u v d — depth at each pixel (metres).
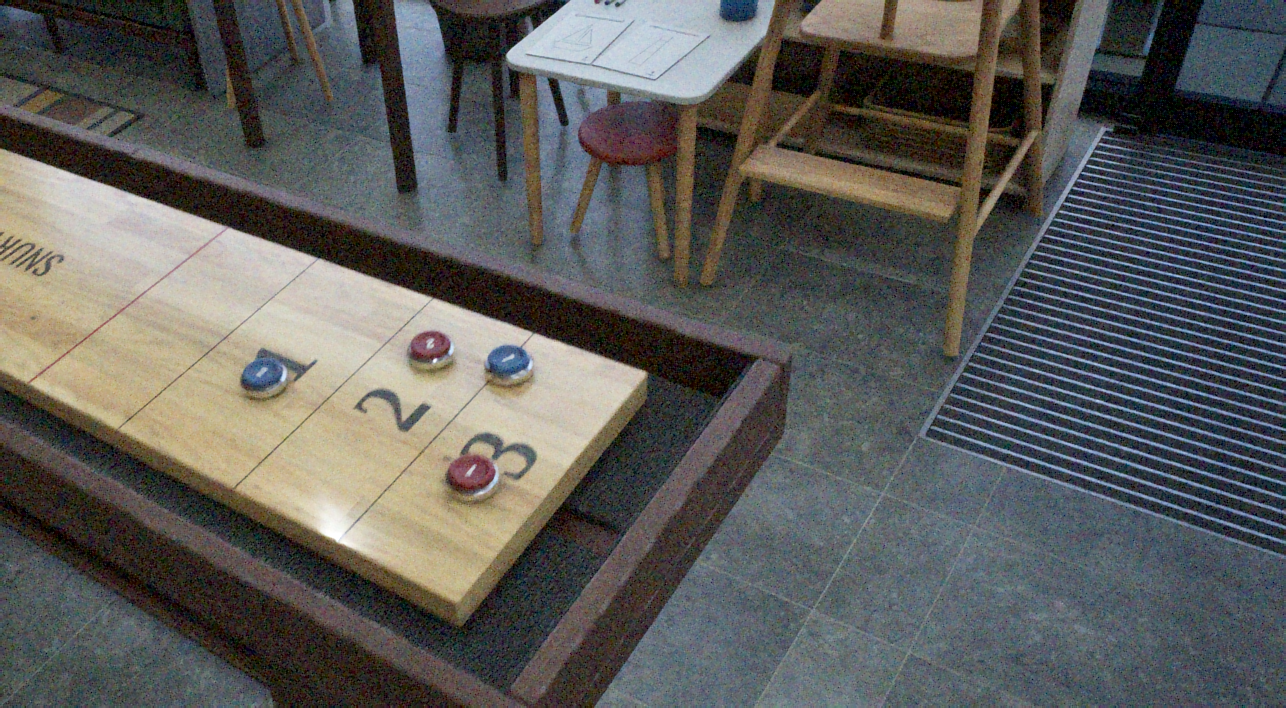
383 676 1.059
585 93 3.327
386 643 1.047
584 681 1.059
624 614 1.087
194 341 1.434
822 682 1.861
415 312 1.409
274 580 1.121
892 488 2.124
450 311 1.400
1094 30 2.532
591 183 2.721
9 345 1.486
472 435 1.241
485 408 1.268
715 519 1.219
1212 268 2.413
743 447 1.214
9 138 1.978
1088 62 2.610
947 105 2.858
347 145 3.316
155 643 2.120
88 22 3.766
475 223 2.938
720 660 1.918
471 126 3.289
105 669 2.095
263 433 1.293
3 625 2.206
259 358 1.390
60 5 3.827
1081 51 2.489
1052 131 2.533
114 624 2.167
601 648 1.067
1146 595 1.887
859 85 3.013
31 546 2.347
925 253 2.590
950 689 1.819
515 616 1.138
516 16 2.770
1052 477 2.085
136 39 4.065
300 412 1.309
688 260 2.591
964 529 2.034
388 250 1.527
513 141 3.196
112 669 2.092
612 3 2.643
